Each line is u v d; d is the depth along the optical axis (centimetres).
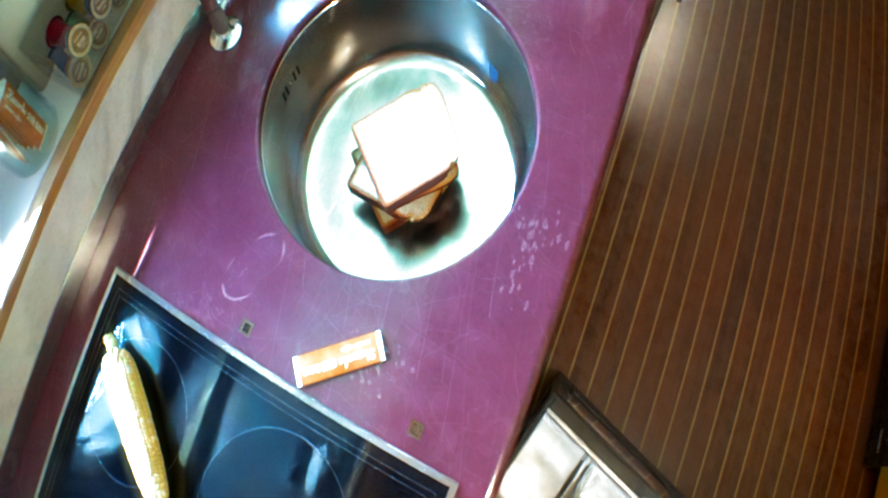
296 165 89.6
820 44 178.8
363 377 65.7
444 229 88.5
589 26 76.3
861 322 154.7
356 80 94.3
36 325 62.3
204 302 68.2
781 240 161.7
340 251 87.7
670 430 149.7
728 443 148.2
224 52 76.8
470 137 91.9
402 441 63.9
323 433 63.9
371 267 87.0
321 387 65.5
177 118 74.5
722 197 165.3
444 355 66.1
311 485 62.5
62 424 64.1
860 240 161.1
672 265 160.7
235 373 65.6
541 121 72.9
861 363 151.7
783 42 178.8
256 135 73.5
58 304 65.3
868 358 151.9
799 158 168.1
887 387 143.7
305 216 88.5
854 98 173.5
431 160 79.2
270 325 67.3
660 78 175.2
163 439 63.8
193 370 65.8
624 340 156.0
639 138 170.3
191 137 73.7
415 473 62.7
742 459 146.9
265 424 64.2
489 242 69.2
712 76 175.3
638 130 170.9
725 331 155.7
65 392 65.6
